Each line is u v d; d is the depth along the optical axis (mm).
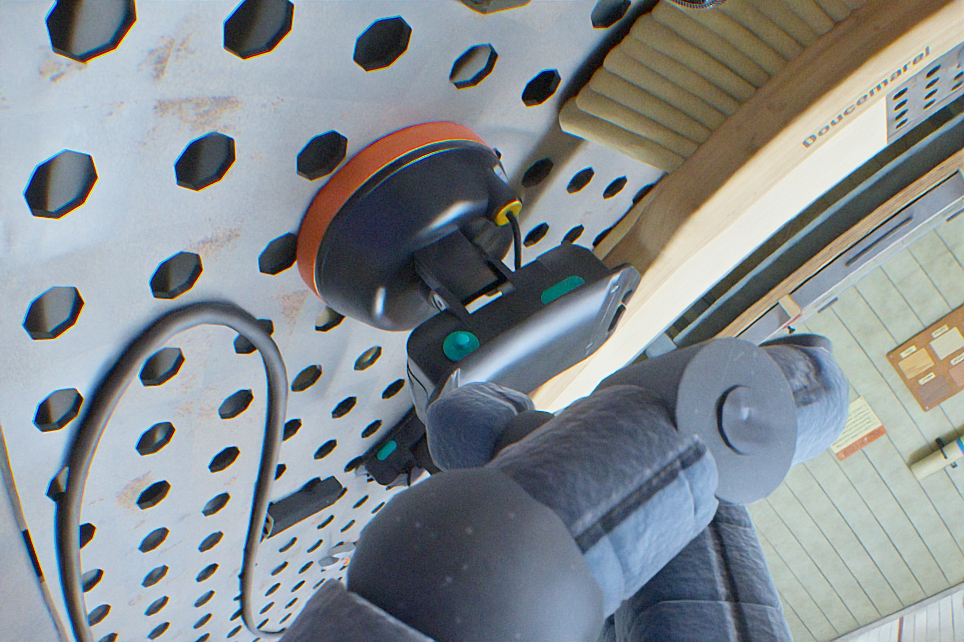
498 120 151
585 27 124
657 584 61
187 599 299
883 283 1906
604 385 59
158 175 77
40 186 72
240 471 240
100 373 114
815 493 2589
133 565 214
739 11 119
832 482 2522
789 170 185
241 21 87
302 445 273
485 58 209
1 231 51
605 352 530
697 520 54
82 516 154
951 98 398
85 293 87
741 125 152
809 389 59
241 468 238
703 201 178
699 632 58
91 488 149
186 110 67
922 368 2037
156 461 174
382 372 275
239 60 65
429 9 85
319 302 180
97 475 147
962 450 2095
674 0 90
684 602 60
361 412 298
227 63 63
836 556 2741
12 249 57
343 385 254
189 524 235
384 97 108
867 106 154
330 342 211
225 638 421
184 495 211
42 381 95
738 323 1522
